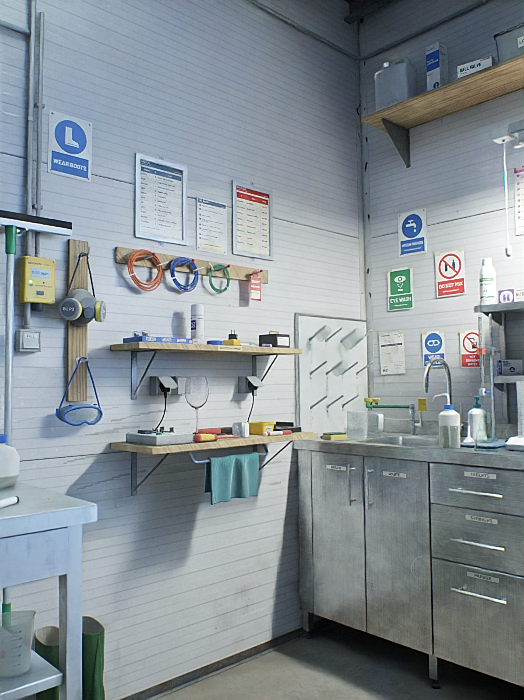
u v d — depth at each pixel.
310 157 3.032
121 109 2.315
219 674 2.442
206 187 2.575
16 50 2.049
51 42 2.136
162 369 2.378
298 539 2.830
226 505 2.555
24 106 2.059
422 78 3.053
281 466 2.782
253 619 2.620
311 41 3.086
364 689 2.306
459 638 2.206
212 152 2.607
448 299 2.908
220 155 2.636
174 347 2.179
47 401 2.060
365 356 3.213
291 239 2.907
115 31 2.314
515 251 2.677
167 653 2.321
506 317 2.697
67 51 2.176
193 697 2.261
